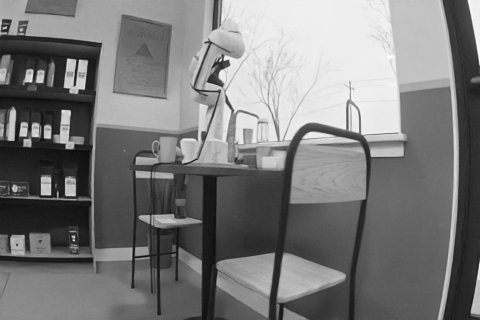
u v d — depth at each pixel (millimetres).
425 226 902
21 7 1848
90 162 2203
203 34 2499
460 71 808
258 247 1771
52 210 2137
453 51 826
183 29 2871
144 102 2657
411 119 968
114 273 2165
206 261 1394
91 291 1744
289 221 1554
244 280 862
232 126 1427
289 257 1117
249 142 1896
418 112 939
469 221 818
